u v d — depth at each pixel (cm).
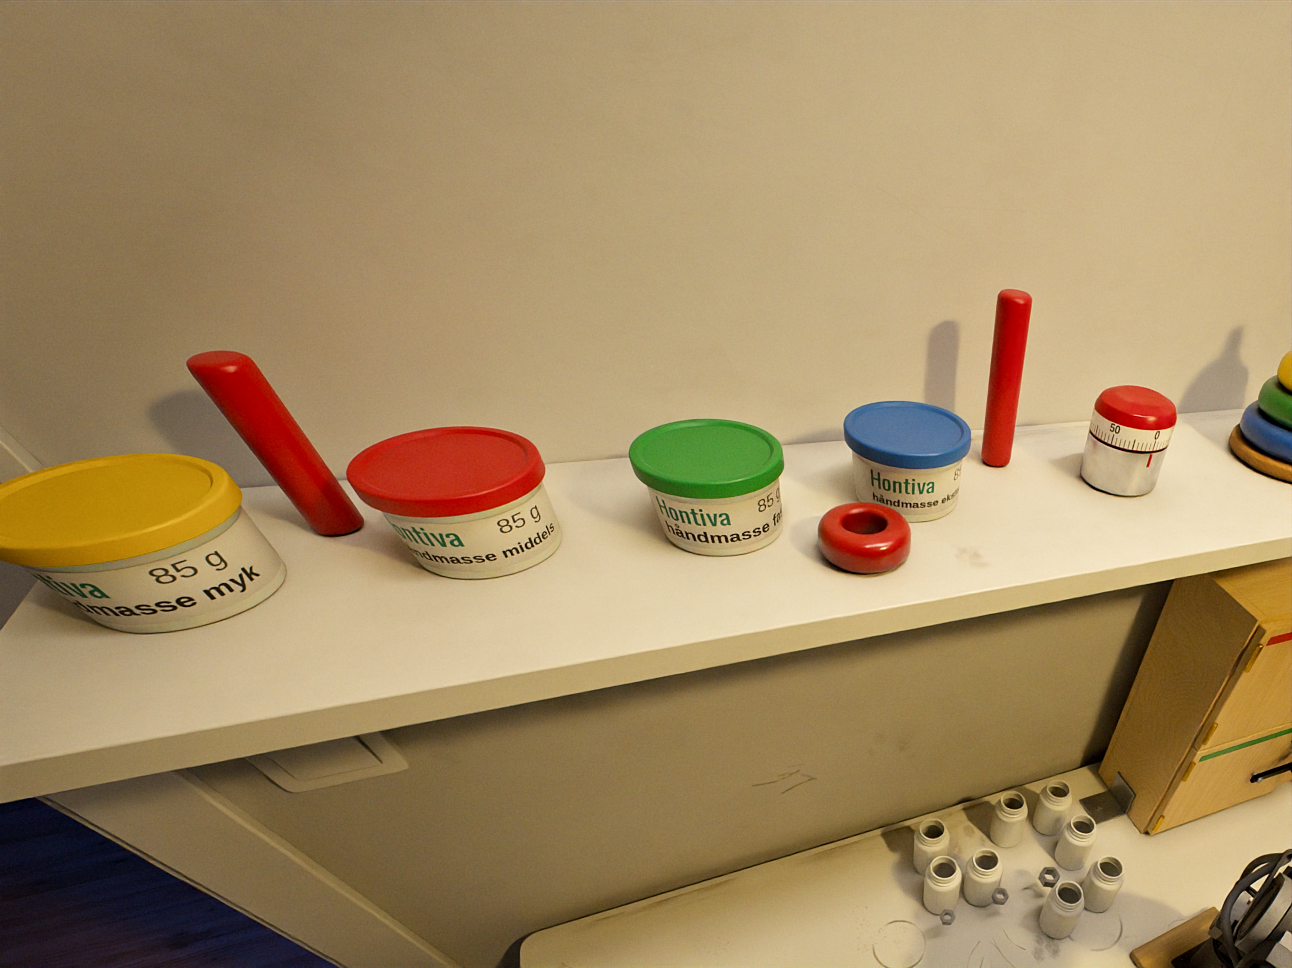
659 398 42.3
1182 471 52.2
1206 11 39.3
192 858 51.2
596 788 65.0
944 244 42.6
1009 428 46.7
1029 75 38.0
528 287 35.8
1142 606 80.3
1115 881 80.1
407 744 53.0
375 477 30.8
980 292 45.7
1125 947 82.8
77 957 137.4
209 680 27.6
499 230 33.7
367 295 33.5
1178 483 50.6
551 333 37.7
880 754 80.4
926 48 35.4
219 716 26.4
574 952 74.8
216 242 30.2
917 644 68.9
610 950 75.4
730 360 42.4
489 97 30.4
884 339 45.3
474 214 33.0
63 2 24.6
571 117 31.9
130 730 25.5
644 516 39.4
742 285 39.7
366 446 37.9
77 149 27.0
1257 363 60.2
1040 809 89.6
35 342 30.2
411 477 31.1
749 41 32.5
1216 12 39.5
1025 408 53.8
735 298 40.1
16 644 27.7
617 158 33.6
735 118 34.3
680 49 31.8
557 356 38.5
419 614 31.6
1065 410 55.5
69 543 25.2
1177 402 59.7
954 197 40.9
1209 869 92.2
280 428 30.9
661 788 68.9
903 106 36.7
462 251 33.7
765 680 63.8
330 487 33.5
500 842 65.0
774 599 35.5
